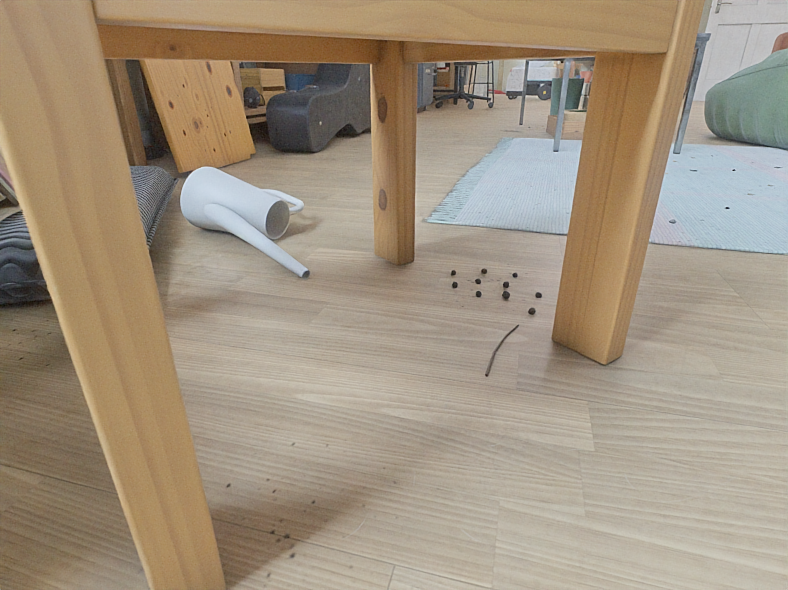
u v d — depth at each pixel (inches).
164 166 60.24
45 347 19.84
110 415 7.58
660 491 12.95
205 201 32.30
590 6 11.35
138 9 6.18
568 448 14.45
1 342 20.21
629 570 10.87
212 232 34.58
